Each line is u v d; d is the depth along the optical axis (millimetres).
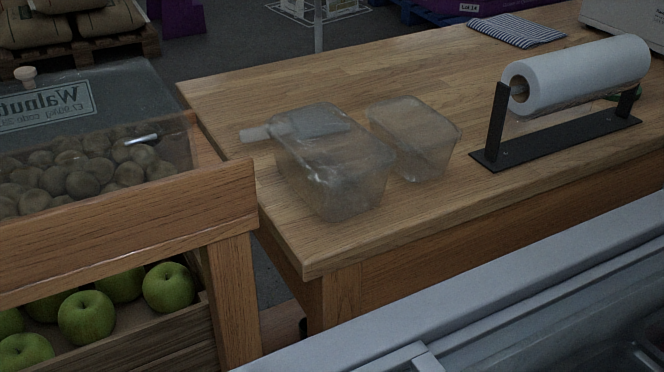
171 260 1164
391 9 4152
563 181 878
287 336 1427
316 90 1076
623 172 975
